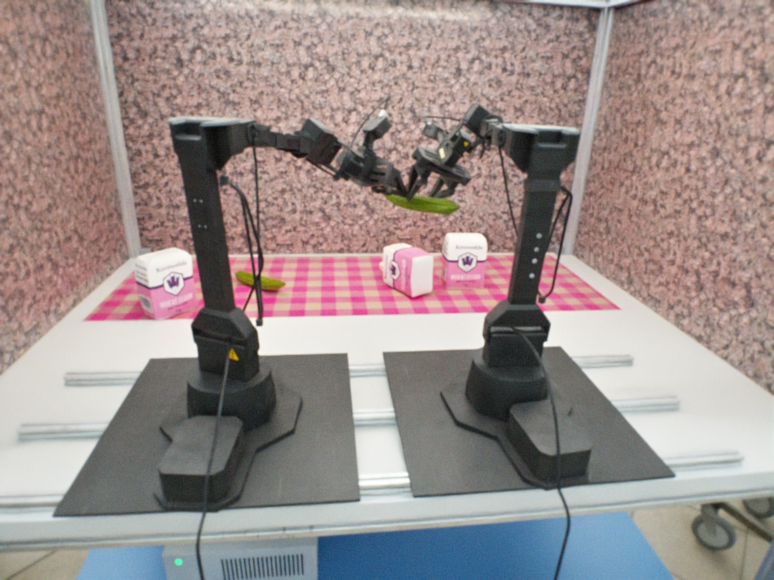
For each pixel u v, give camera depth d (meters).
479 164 1.569
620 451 0.725
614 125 1.432
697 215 1.112
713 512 1.481
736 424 0.834
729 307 1.024
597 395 0.861
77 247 1.200
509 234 1.673
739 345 0.999
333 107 1.452
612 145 1.445
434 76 1.452
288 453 0.701
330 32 1.374
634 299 1.345
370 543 1.258
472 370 0.803
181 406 0.779
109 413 0.811
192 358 0.934
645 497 0.717
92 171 1.281
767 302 0.931
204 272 0.672
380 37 1.394
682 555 1.505
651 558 1.234
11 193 0.942
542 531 1.308
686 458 0.722
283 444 0.718
